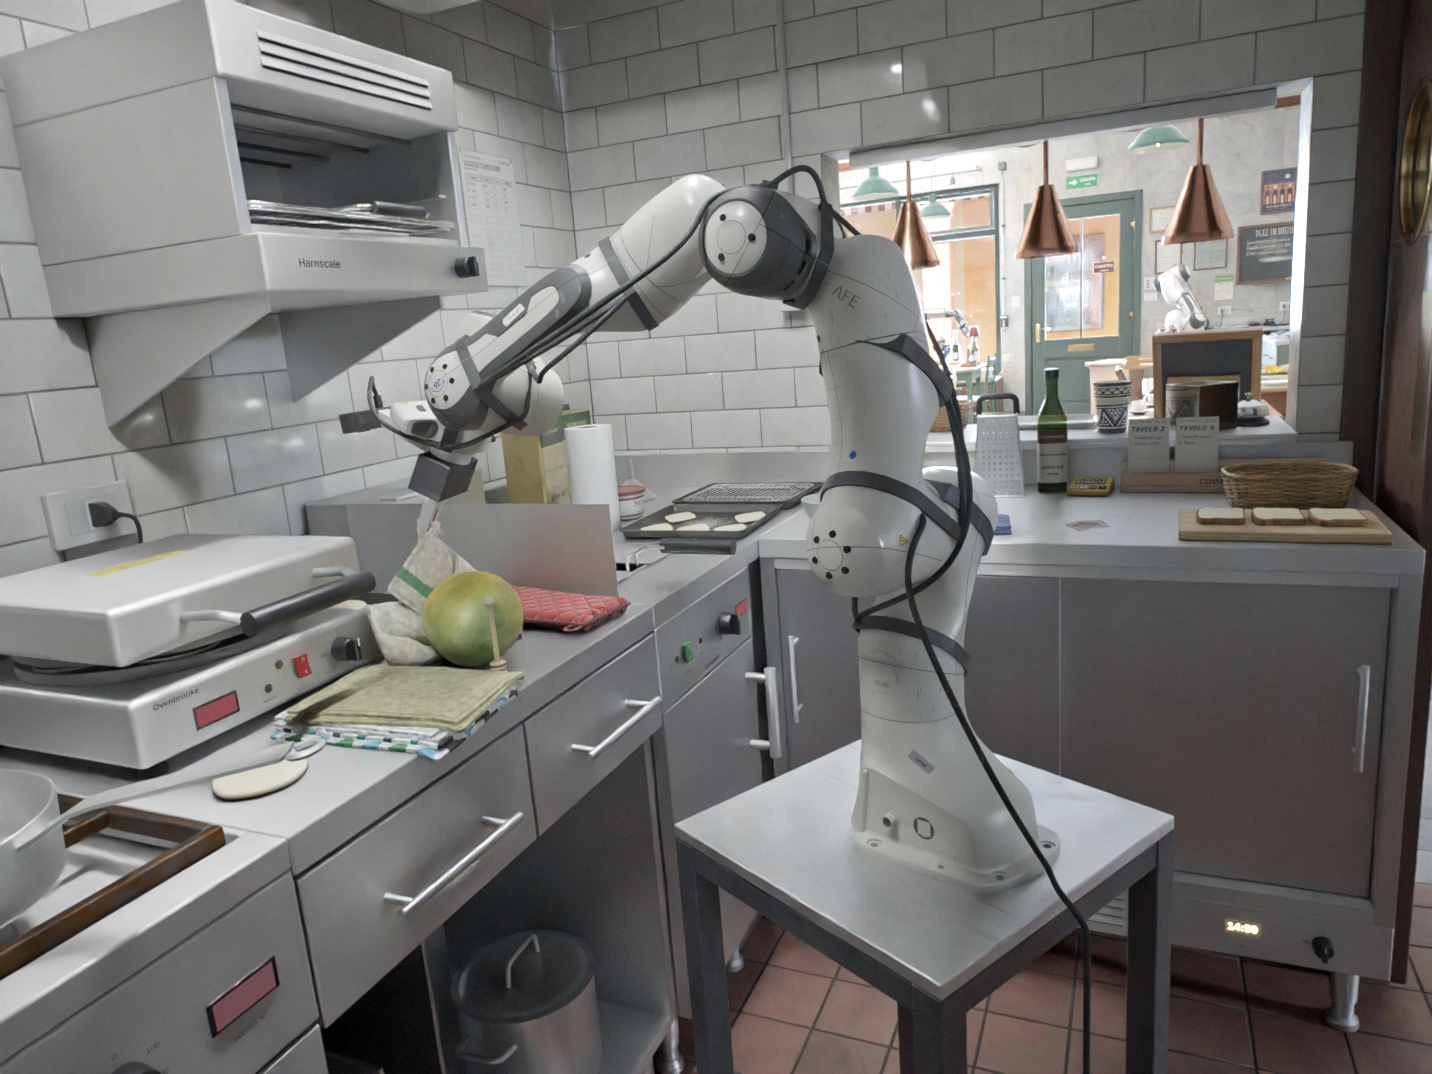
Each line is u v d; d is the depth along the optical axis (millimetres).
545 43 2455
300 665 1146
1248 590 1596
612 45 2433
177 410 1531
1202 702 1665
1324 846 1637
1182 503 1906
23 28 1313
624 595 1560
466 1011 1442
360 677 1188
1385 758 1543
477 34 2204
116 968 711
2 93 1289
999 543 1711
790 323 2408
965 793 959
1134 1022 1086
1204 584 1621
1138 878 1004
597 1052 1525
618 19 2412
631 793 1568
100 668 1039
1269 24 1881
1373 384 1930
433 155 1537
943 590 996
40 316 1338
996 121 2115
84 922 741
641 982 1651
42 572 1157
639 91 2431
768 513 2038
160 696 989
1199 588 1626
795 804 1125
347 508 1705
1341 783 1604
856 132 2240
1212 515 1655
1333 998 1717
